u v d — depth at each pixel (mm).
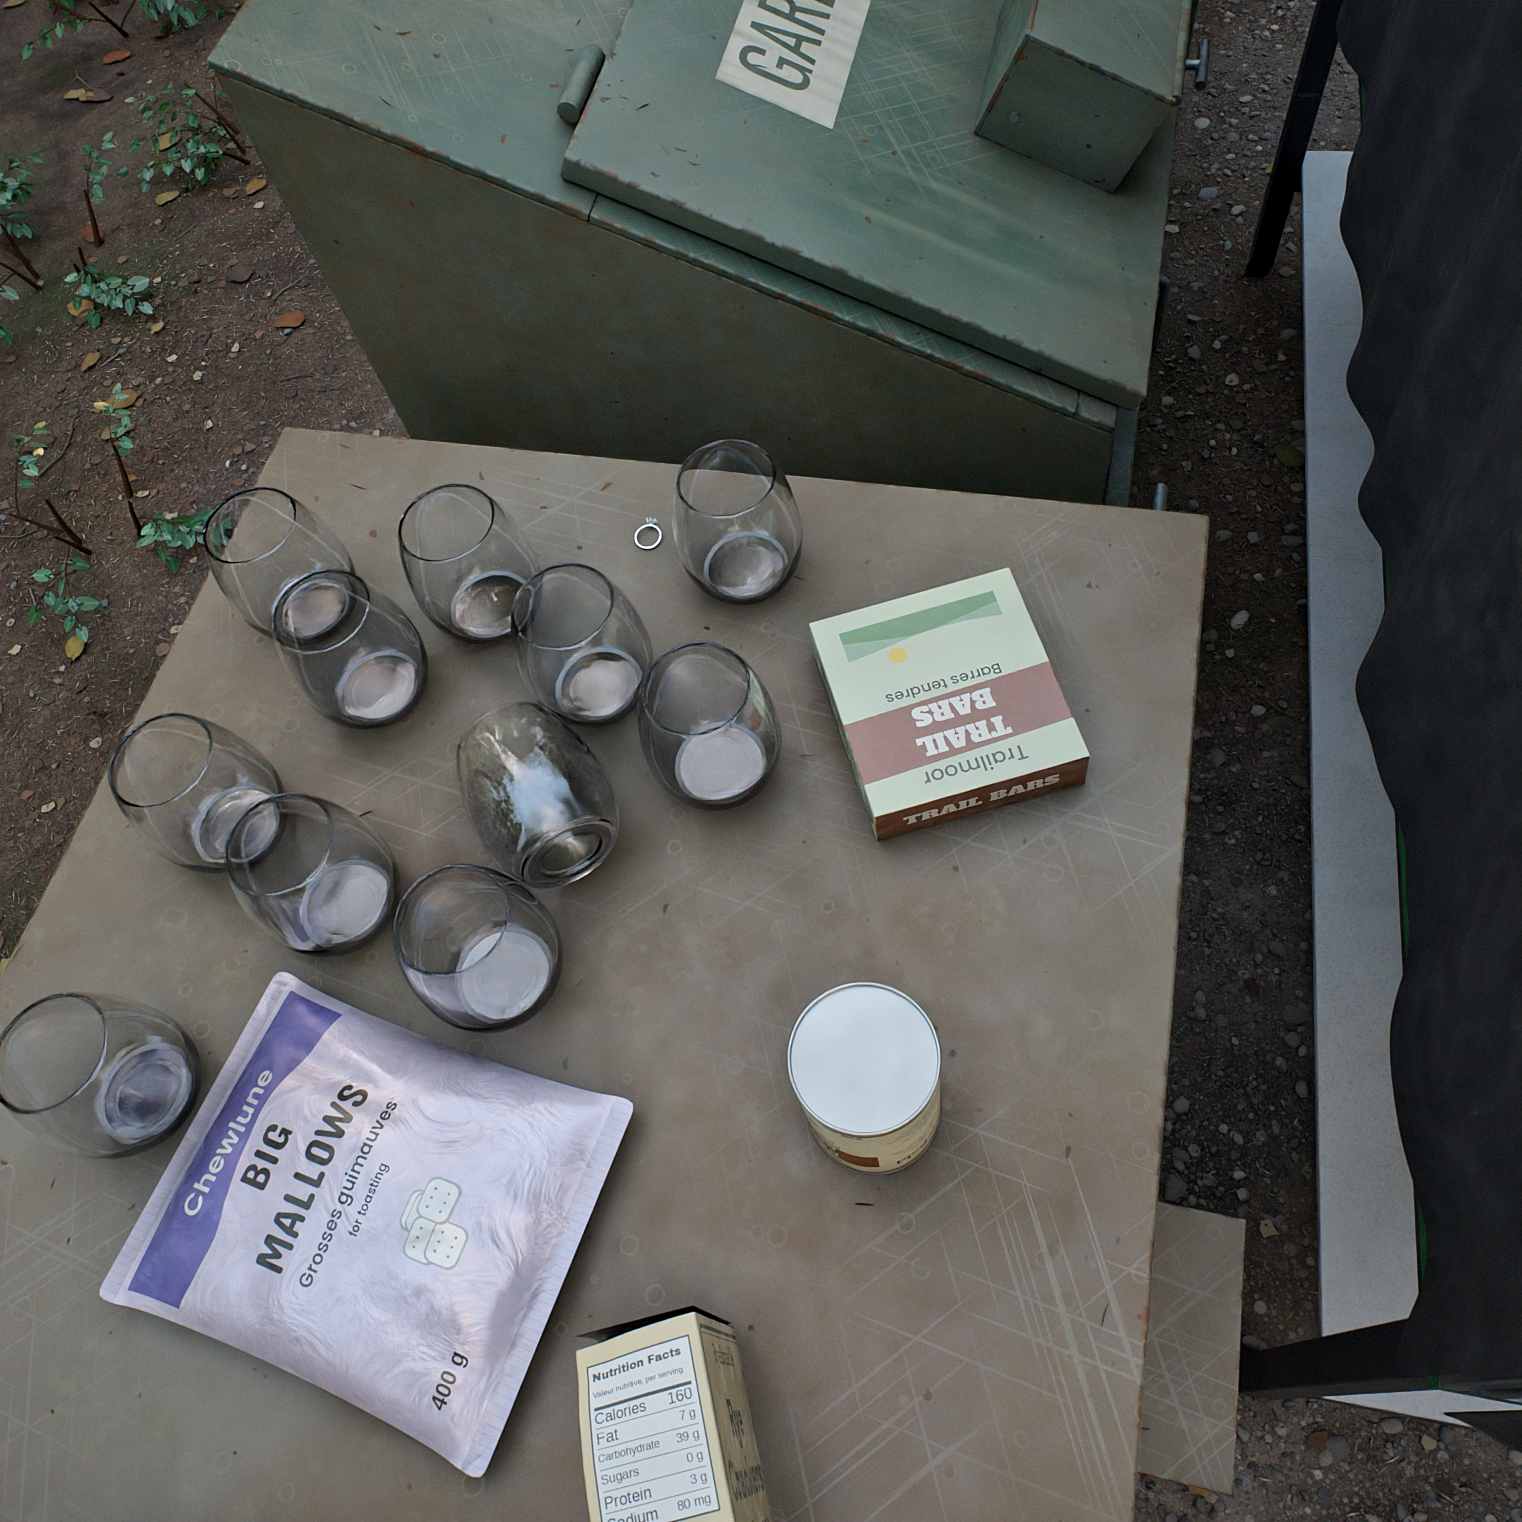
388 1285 657
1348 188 1320
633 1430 535
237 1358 691
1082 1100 703
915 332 971
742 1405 620
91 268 2558
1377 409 1175
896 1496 623
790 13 1036
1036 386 986
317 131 910
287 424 2391
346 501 988
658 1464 528
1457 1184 807
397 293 1040
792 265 947
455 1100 701
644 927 785
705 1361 548
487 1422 643
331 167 937
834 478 1125
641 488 958
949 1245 675
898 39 1064
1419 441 1030
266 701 904
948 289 965
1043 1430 629
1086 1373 638
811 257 938
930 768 770
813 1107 611
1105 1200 676
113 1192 744
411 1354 647
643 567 921
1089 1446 623
